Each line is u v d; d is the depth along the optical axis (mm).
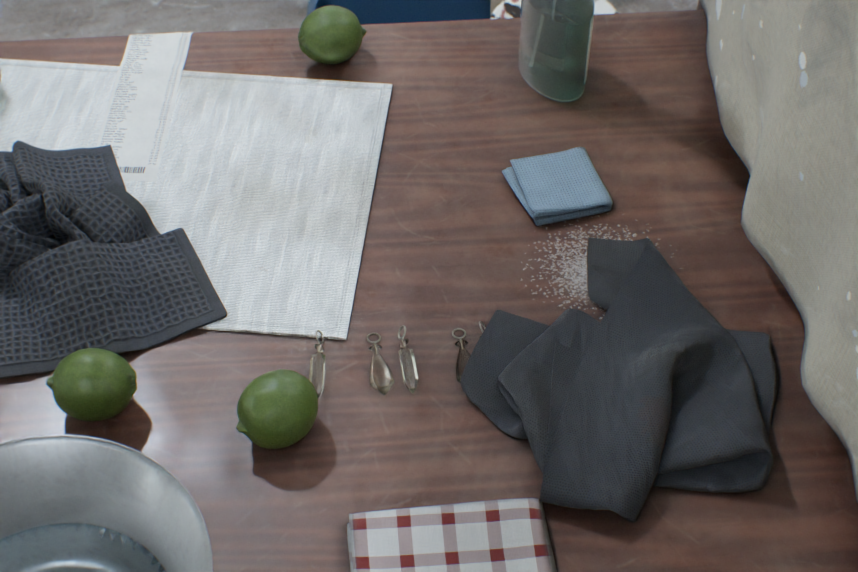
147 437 1187
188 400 1214
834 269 1138
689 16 1589
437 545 1105
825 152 1120
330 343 1258
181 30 2807
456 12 2592
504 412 1199
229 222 1358
